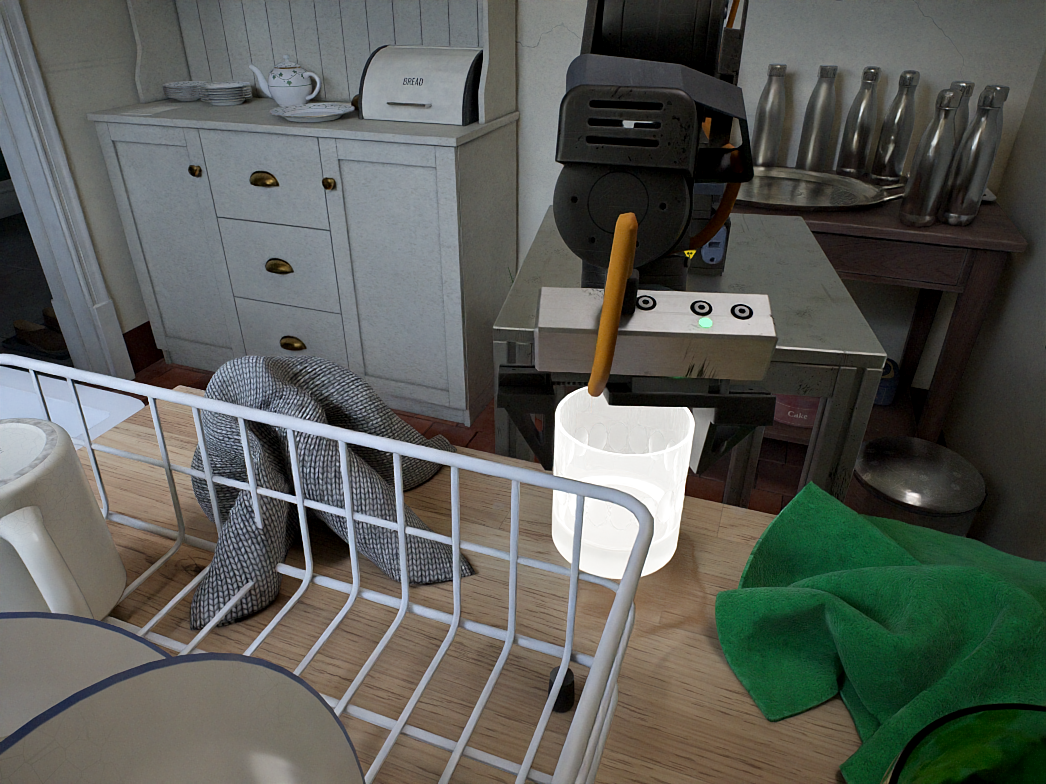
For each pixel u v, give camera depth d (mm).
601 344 263
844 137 1794
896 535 443
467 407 2202
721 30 362
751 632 373
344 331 2215
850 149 1787
